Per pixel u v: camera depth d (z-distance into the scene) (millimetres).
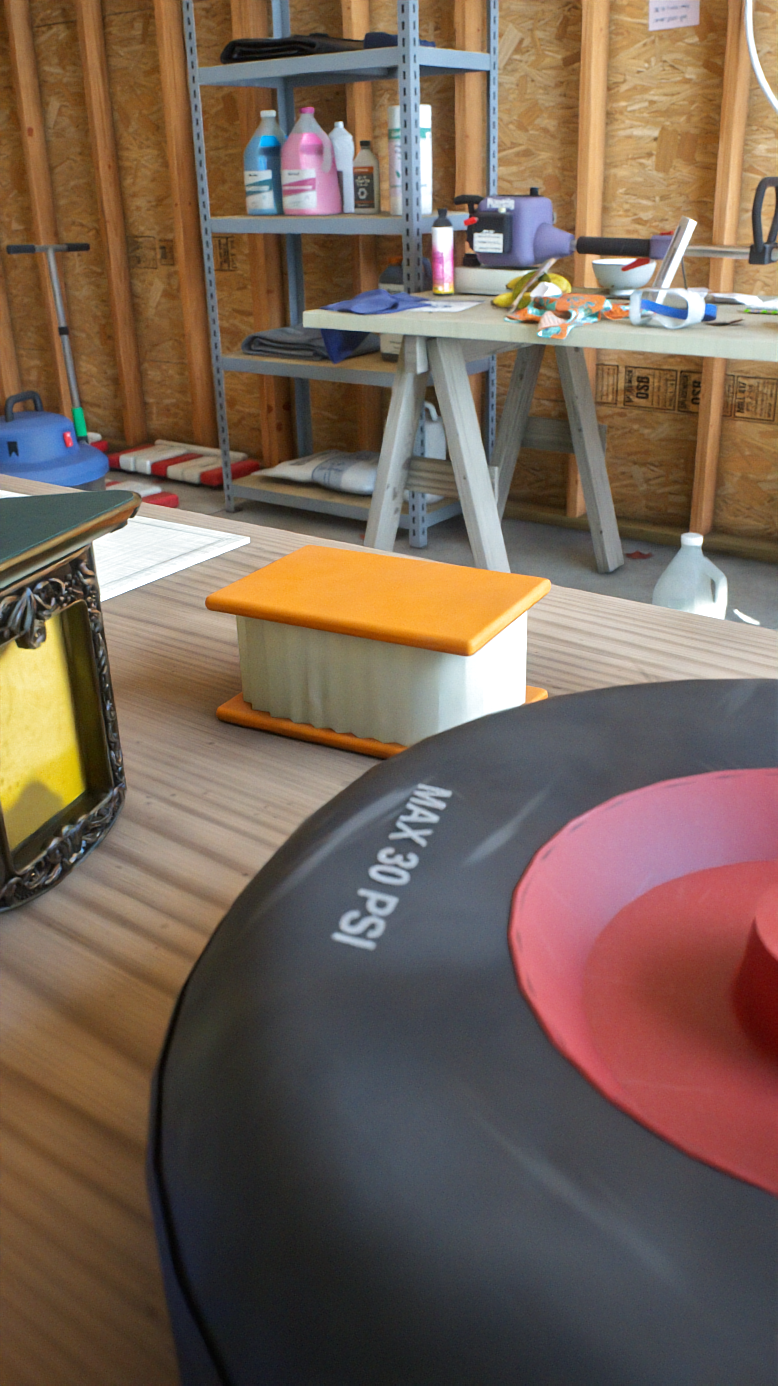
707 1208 141
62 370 4810
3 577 285
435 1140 149
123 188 4338
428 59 2955
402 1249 134
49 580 314
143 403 4682
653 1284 129
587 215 3201
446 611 390
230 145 3966
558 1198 141
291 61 3109
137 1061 268
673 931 219
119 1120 251
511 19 3219
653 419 3393
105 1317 207
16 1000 289
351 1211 140
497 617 384
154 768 400
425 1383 123
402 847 215
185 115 4009
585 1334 123
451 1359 123
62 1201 231
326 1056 163
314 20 3596
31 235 4741
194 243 4179
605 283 2866
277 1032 169
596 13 3000
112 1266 217
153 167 4212
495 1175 144
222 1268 148
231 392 4374
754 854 239
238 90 3756
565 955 205
